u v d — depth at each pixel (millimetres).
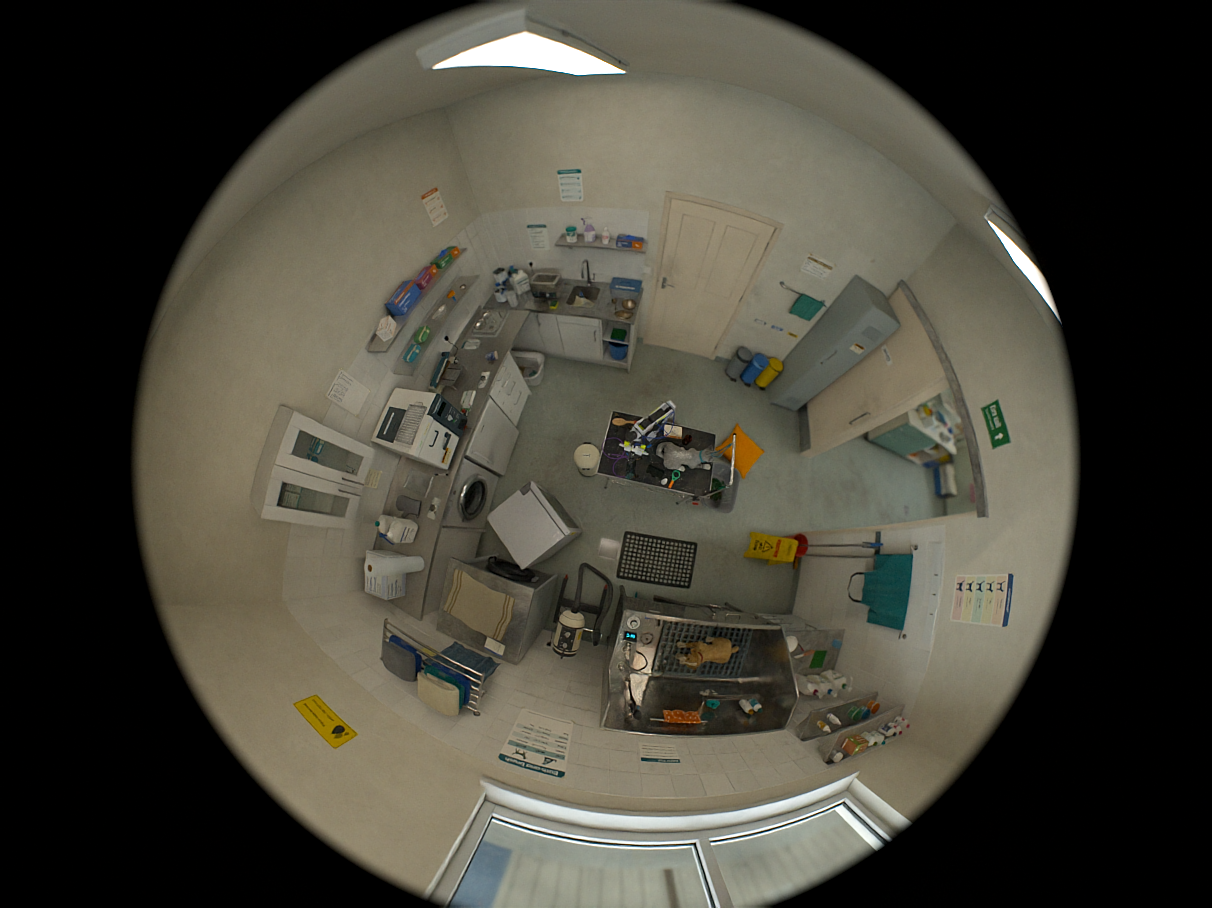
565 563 2411
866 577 1268
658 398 2924
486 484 2316
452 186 1168
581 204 1536
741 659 1595
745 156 839
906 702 459
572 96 627
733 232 1472
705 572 2353
